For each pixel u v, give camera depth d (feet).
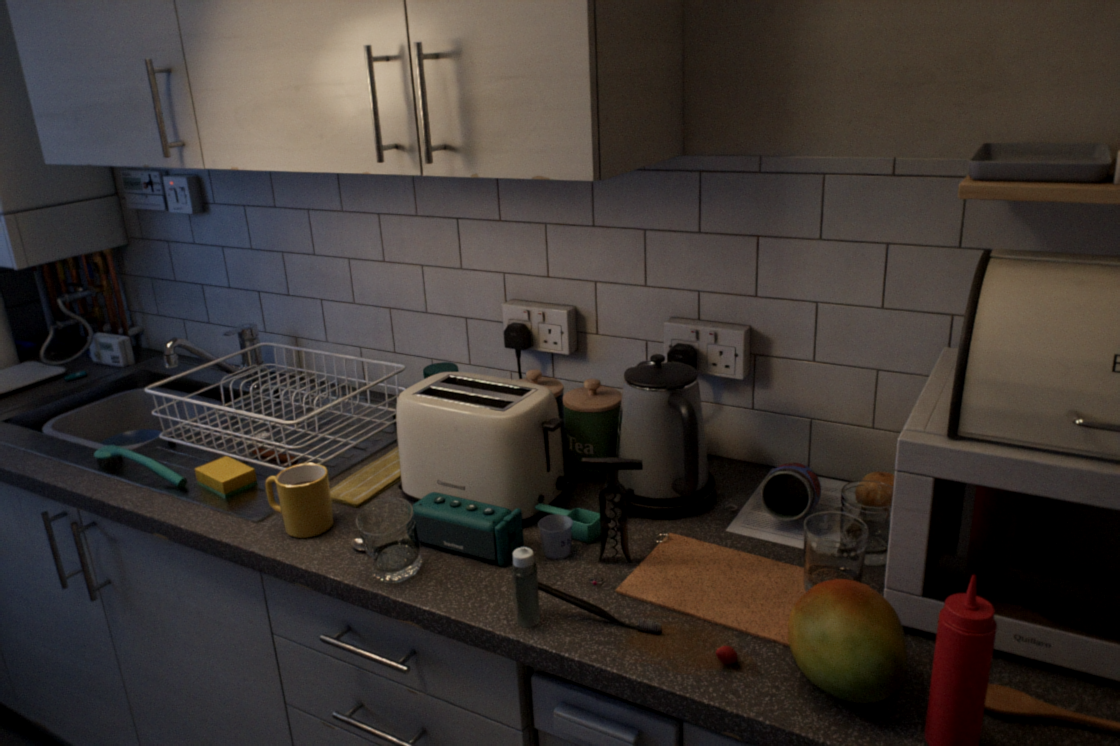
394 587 4.185
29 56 5.791
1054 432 3.183
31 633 6.536
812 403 4.902
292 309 6.808
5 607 6.625
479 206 5.615
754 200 4.703
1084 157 3.835
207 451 5.752
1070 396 3.145
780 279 4.768
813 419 4.935
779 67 4.440
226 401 6.958
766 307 4.859
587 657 3.635
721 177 4.754
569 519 4.549
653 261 5.118
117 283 7.620
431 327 6.146
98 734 6.505
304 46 4.595
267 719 5.218
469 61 4.124
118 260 7.744
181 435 6.024
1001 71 3.963
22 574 6.291
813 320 4.748
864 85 4.267
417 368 6.338
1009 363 3.248
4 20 6.510
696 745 3.650
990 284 3.422
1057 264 3.462
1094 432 3.118
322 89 4.626
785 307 4.804
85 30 5.427
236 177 6.657
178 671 5.582
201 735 5.699
